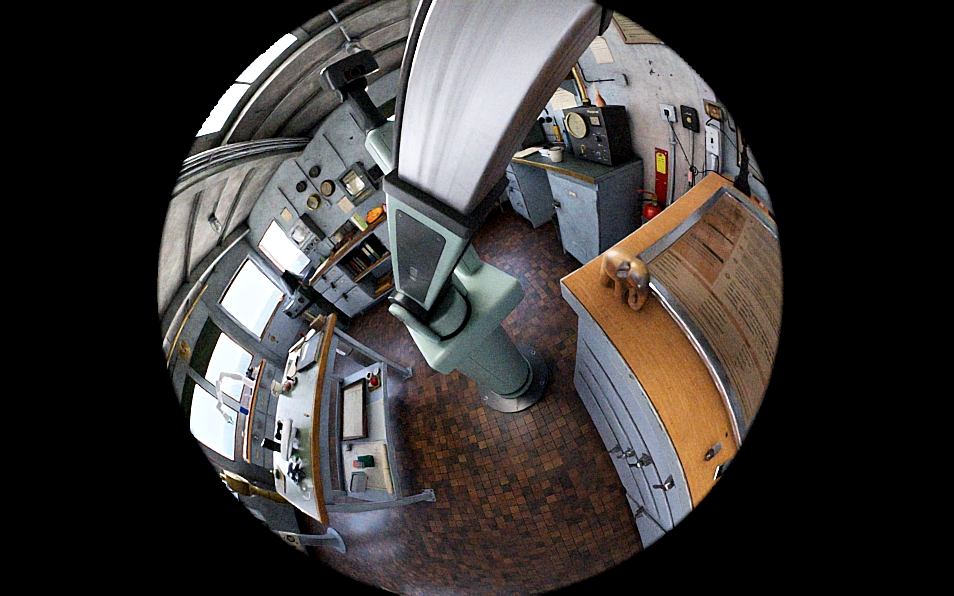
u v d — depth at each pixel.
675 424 0.101
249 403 1.052
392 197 0.158
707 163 0.237
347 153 1.583
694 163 0.340
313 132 1.233
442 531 0.565
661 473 0.120
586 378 0.563
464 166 0.112
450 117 0.084
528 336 1.333
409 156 0.120
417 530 0.584
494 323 0.555
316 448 0.459
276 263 2.024
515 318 1.476
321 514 0.211
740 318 0.083
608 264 0.228
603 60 0.333
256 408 0.998
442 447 1.042
